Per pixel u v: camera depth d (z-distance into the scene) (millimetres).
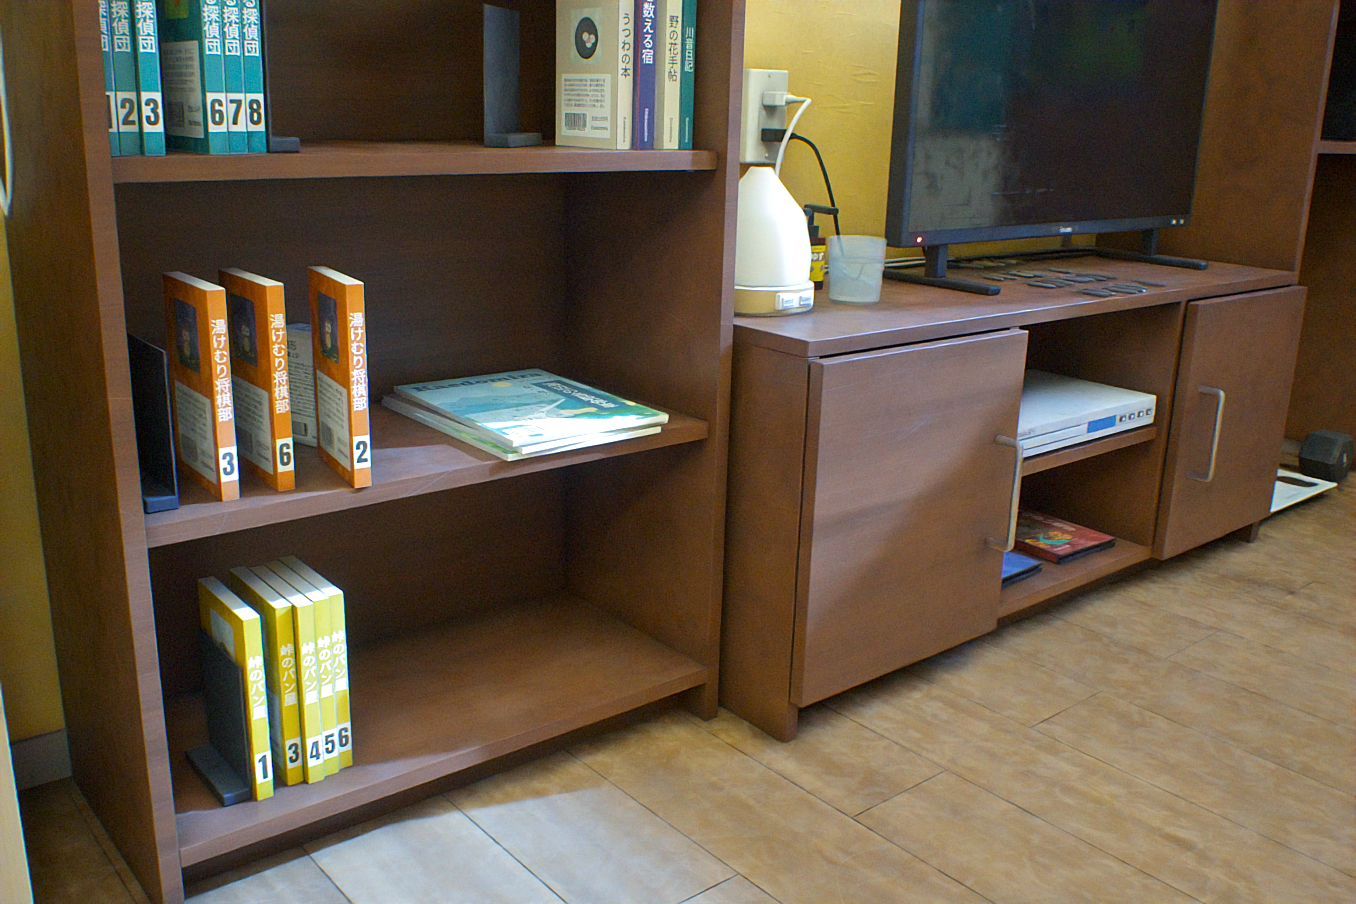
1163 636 1654
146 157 885
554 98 1404
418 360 1370
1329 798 1265
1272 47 1904
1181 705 1461
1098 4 1699
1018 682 1511
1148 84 1824
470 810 1207
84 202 864
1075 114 1722
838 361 1234
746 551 1351
